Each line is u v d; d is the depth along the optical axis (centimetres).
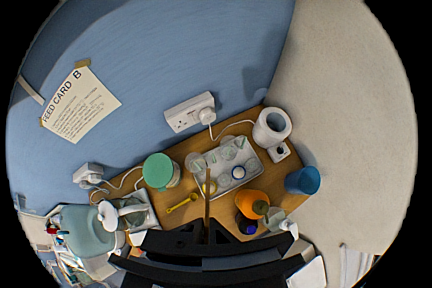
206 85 33.9
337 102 21.9
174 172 40.8
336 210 30.6
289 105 42.6
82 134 22.9
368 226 11.5
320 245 42.1
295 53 27.1
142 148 45.4
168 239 5.7
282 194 44.0
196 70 27.8
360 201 18.1
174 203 46.4
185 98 34.8
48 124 12.1
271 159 49.2
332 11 7.1
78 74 12.1
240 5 15.2
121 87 21.3
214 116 39.1
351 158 21.9
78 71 11.7
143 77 22.5
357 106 15.8
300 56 26.1
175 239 5.8
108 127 27.8
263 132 41.8
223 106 47.4
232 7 15.4
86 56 10.9
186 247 5.3
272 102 52.2
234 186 46.5
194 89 33.3
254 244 5.2
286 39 26.5
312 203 47.5
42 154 13.9
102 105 21.4
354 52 9.6
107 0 5.2
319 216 42.8
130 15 10.2
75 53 8.7
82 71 12.4
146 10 10.9
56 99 11.1
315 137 35.8
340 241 25.5
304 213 57.0
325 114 27.9
